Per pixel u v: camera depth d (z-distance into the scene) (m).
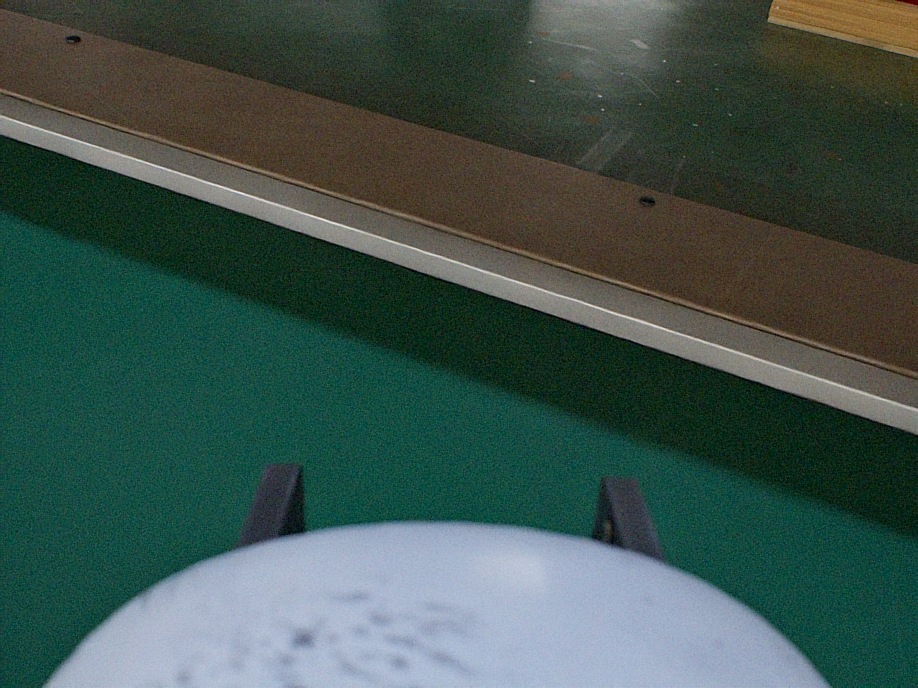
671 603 0.059
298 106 0.395
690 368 0.291
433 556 0.059
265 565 0.061
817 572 0.229
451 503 0.236
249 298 0.299
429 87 0.453
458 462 0.248
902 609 0.222
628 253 0.323
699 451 0.261
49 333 0.275
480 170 0.363
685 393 0.281
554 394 0.275
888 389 0.277
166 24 0.489
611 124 0.438
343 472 0.241
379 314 0.299
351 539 0.063
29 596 0.203
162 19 0.494
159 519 0.223
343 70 0.460
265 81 0.440
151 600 0.063
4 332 0.274
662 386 0.282
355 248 0.329
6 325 0.276
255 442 0.247
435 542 0.061
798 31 0.582
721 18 0.589
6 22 0.441
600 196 0.355
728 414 0.275
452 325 0.297
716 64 0.519
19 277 0.296
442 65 0.478
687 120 0.450
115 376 0.263
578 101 0.457
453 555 0.059
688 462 0.257
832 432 0.273
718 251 0.330
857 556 0.235
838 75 0.523
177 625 0.057
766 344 0.290
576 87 0.471
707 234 0.339
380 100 0.435
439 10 0.549
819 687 0.061
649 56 0.519
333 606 0.054
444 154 0.371
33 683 0.186
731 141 0.435
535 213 0.339
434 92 0.449
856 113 0.479
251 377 0.268
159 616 0.059
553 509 0.238
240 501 0.230
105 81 0.397
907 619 0.220
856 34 0.569
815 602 0.222
